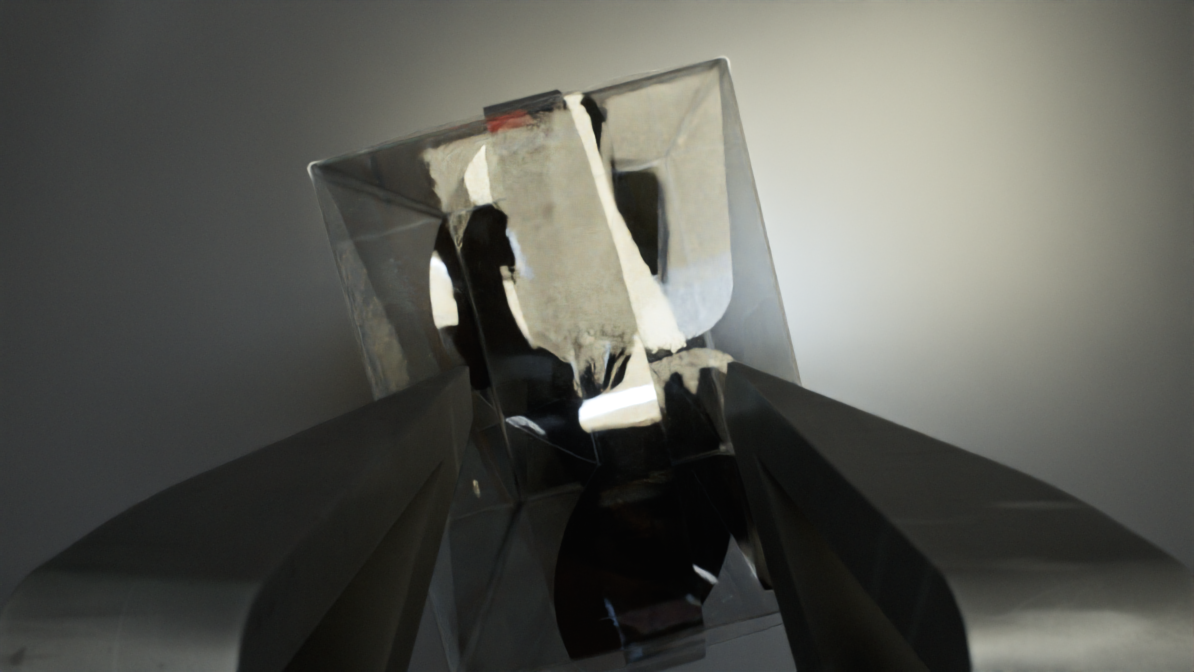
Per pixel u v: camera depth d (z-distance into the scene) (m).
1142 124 0.238
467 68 0.239
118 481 0.252
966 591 0.072
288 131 0.241
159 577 0.074
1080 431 0.247
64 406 0.250
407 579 0.116
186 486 0.093
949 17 0.236
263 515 0.086
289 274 0.245
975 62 0.237
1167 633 0.070
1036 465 0.248
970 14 0.236
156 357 0.248
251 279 0.246
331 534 0.088
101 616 0.071
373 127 0.241
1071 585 0.072
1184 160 0.239
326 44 0.239
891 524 0.083
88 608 0.071
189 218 0.244
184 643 0.070
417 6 0.237
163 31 0.239
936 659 0.075
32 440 0.251
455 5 0.237
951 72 0.237
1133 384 0.246
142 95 0.241
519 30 0.238
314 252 0.245
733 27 0.237
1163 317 0.244
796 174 0.241
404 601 0.114
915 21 0.236
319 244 0.244
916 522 0.083
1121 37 0.236
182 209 0.244
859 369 0.246
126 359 0.248
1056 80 0.237
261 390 0.249
